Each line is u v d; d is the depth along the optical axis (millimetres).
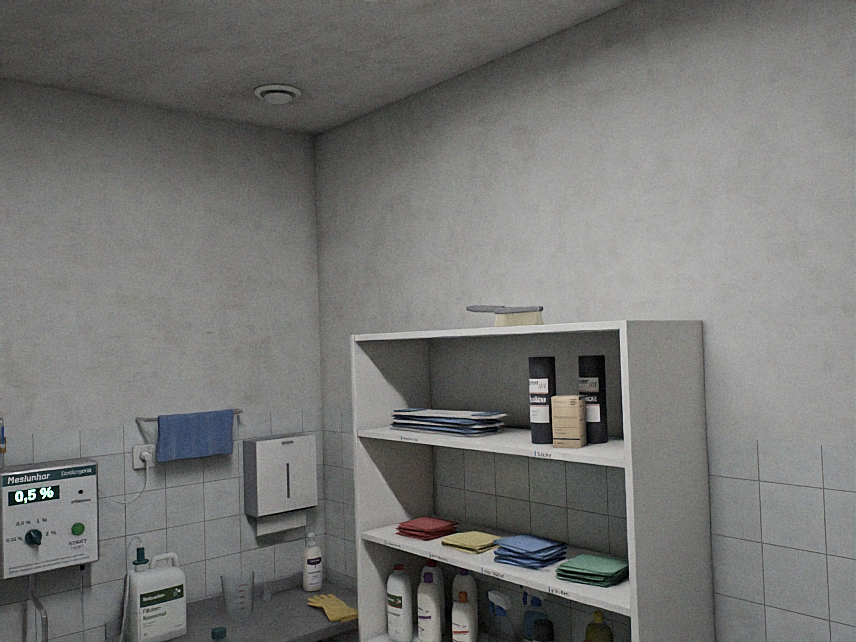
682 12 1990
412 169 2832
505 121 2472
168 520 2842
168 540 2839
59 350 2617
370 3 2070
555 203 2316
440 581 2553
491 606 2207
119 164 2780
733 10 1885
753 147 1848
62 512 2476
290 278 3234
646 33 2073
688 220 1980
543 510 2357
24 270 2556
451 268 2672
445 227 2695
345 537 3175
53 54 2349
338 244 3205
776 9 1804
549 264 2335
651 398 1780
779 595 1805
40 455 2563
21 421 2530
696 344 1925
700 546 1895
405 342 2685
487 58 2496
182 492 2882
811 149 1745
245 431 3065
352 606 2905
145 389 2806
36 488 2428
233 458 3026
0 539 2360
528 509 2404
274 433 3151
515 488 2446
